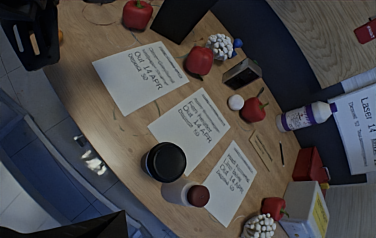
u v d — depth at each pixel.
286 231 0.485
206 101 0.447
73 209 0.821
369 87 0.370
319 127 0.607
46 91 0.919
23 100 0.812
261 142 0.528
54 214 0.212
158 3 0.475
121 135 0.306
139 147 0.319
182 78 0.426
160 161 0.225
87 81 0.296
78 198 0.862
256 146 0.507
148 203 0.293
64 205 0.798
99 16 0.347
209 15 0.614
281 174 0.561
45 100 0.904
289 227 0.440
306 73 0.534
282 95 0.660
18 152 0.725
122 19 0.382
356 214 0.465
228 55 0.479
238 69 0.450
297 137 0.717
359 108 0.429
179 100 0.404
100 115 0.294
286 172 0.586
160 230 1.069
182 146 0.368
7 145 0.691
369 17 0.264
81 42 0.307
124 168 0.291
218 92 0.489
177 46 0.456
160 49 0.416
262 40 0.581
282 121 0.604
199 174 0.373
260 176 0.488
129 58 0.359
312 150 0.624
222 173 0.406
